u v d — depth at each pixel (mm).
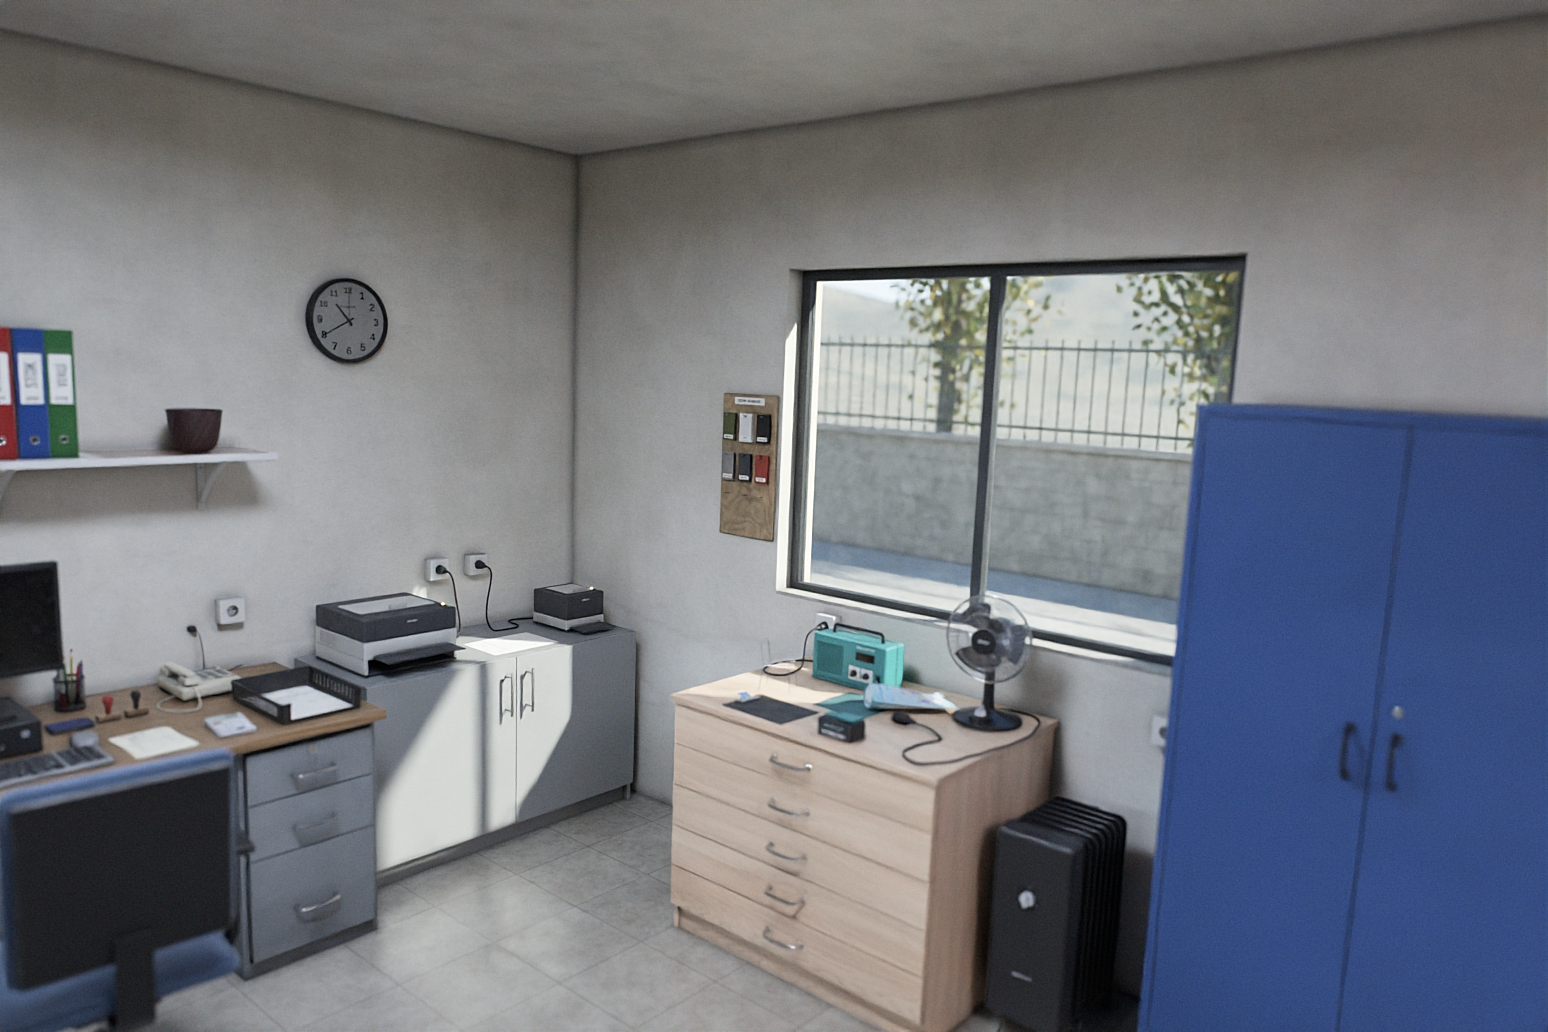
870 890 3022
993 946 3034
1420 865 2341
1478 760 2254
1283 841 2521
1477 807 2262
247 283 3650
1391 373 2710
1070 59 2941
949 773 2877
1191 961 2689
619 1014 3101
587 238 4616
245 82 3562
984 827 3095
